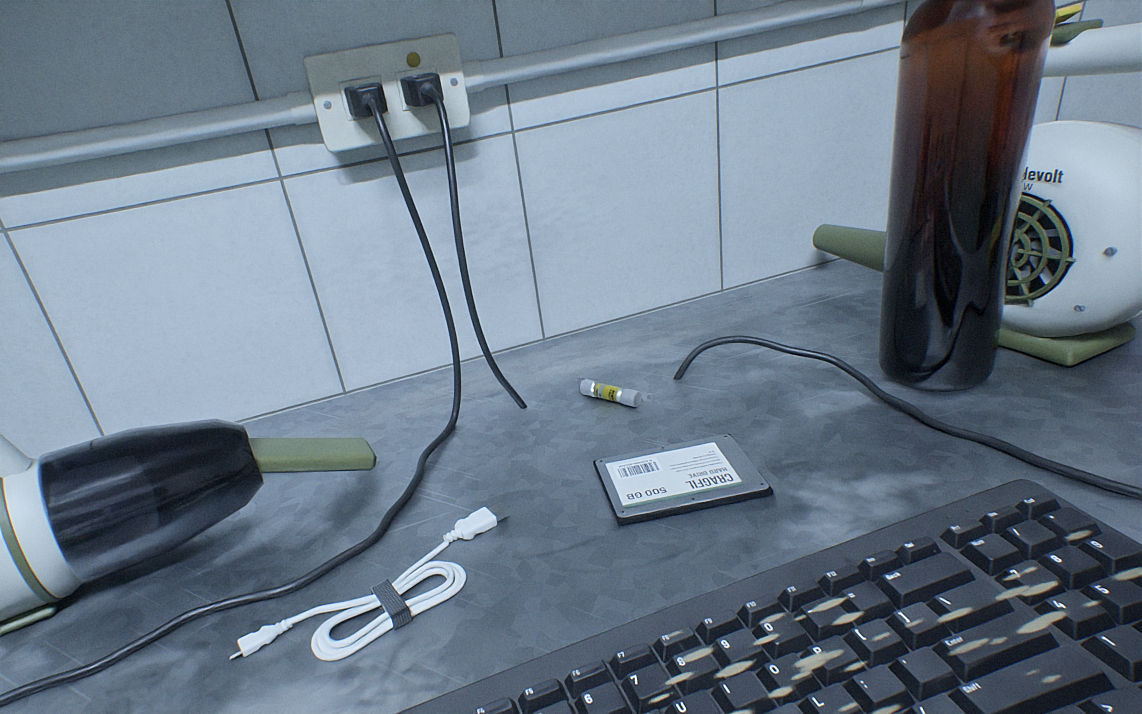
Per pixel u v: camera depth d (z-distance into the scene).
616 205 0.716
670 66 0.681
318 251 0.648
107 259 0.602
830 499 0.467
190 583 0.487
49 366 0.619
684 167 0.723
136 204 0.593
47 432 0.638
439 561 0.454
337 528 0.515
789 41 0.707
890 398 0.542
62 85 0.551
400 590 0.443
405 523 0.508
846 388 0.580
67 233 0.587
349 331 0.683
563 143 0.677
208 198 0.606
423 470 0.553
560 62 0.631
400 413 0.651
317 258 0.650
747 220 0.766
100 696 0.414
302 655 0.416
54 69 0.546
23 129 0.554
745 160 0.740
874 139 0.776
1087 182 0.509
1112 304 0.524
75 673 0.425
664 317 0.750
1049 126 0.545
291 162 0.615
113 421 0.651
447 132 0.534
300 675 0.404
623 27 0.655
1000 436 0.499
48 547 0.453
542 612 0.416
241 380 0.670
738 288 0.788
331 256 0.652
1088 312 0.535
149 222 0.600
